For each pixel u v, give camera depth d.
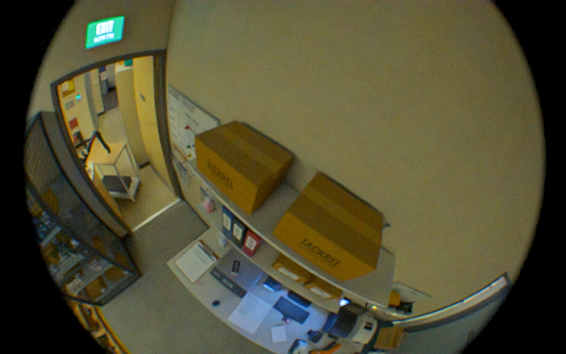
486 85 0.127
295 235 0.391
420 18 0.182
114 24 0.287
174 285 1.122
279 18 0.389
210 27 0.541
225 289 0.799
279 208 0.550
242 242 0.633
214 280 0.823
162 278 1.109
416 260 0.448
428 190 0.355
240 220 0.523
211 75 0.666
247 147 0.507
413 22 0.202
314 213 0.383
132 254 1.094
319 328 0.687
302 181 0.628
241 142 0.517
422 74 0.259
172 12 0.630
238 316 0.664
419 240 0.419
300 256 0.425
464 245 0.277
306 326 0.695
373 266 0.290
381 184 0.449
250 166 0.444
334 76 0.400
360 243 0.341
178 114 1.016
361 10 0.263
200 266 0.861
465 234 0.274
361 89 0.375
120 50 0.480
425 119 0.301
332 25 0.328
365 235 0.365
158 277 1.089
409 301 0.531
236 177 0.426
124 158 2.047
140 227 1.426
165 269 1.217
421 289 0.465
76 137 0.637
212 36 0.559
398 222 0.455
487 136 0.172
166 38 0.759
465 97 0.197
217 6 0.466
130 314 0.470
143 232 1.404
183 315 0.876
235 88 0.617
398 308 0.503
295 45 0.413
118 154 1.233
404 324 0.927
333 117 0.456
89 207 0.606
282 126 0.572
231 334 0.905
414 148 0.349
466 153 0.241
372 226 0.399
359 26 0.293
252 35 0.466
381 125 0.384
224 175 0.458
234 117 0.692
